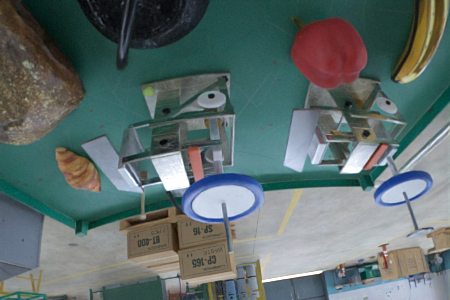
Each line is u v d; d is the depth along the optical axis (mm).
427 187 191
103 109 180
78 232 429
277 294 9718
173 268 2532
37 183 248
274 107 249
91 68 117
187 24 89
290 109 255
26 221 340
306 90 216
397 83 177
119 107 188
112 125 214
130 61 129
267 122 281
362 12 89
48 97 95
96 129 208
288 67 176
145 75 155
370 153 201
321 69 135
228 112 170
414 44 100
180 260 1869
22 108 83
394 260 6314
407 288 9506
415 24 80
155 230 1851
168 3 62
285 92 220
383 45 123
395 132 199
